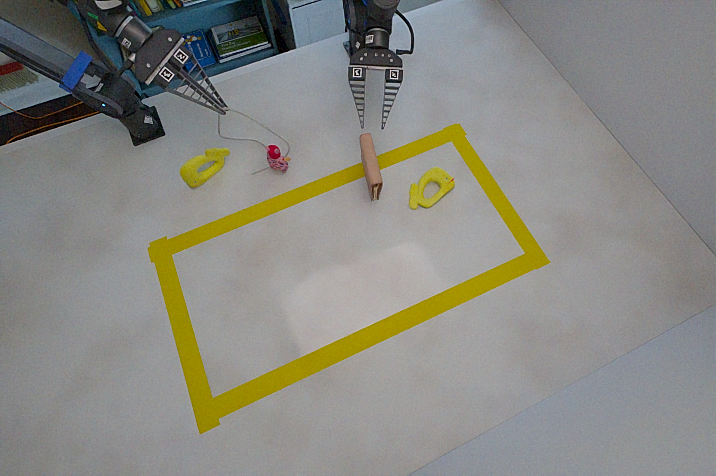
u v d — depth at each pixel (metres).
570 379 0.654
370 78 0.908
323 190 0.792
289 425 0.625
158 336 0.678
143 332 0.680
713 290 0.715
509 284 0.717
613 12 0.736
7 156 0.819
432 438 0.619
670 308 0.702
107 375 0.653
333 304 0.701
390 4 0.609
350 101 0.881
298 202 0.781
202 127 0.851
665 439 0.368
